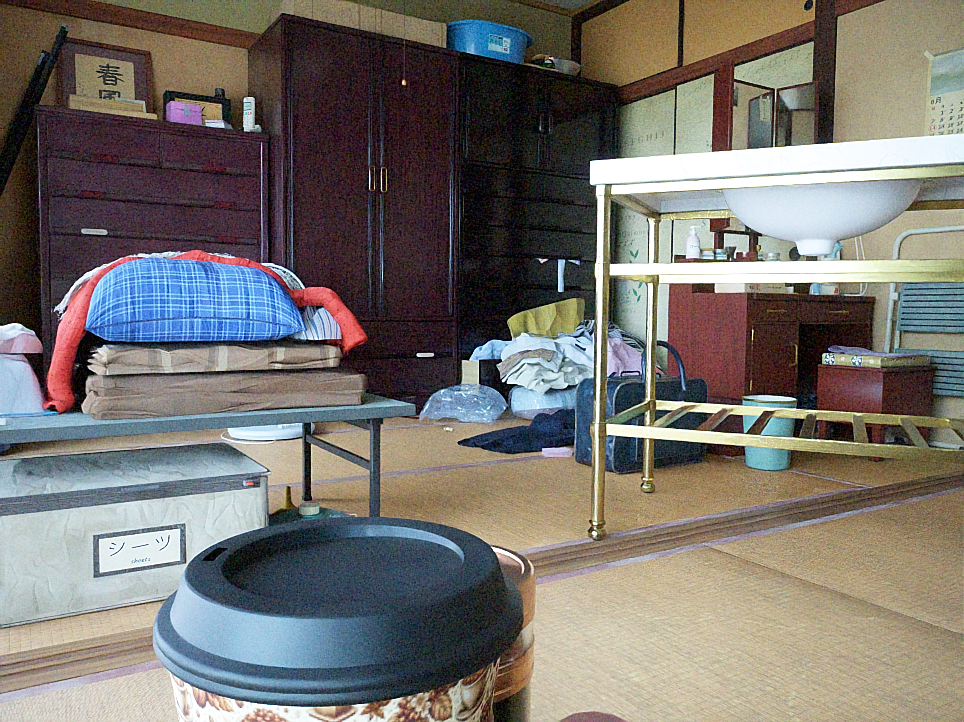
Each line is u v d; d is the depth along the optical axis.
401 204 3.689
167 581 1.367
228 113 3.587
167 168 3.276
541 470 2.522
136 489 1.315
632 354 3.963
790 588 1.466
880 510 2.059
